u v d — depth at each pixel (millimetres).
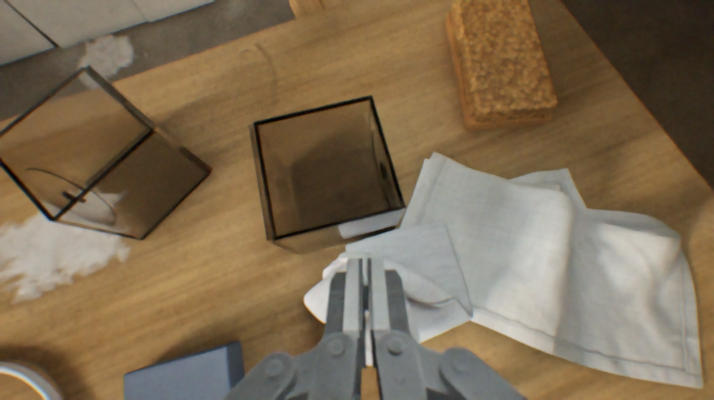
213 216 256
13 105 1198
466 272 227
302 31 309
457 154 265
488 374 86
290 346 226
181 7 1289
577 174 257
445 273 224
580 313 218
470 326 226
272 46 305
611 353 216
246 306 235
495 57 257
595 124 269
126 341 230
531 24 266
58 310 238
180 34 1274
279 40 307
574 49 293
